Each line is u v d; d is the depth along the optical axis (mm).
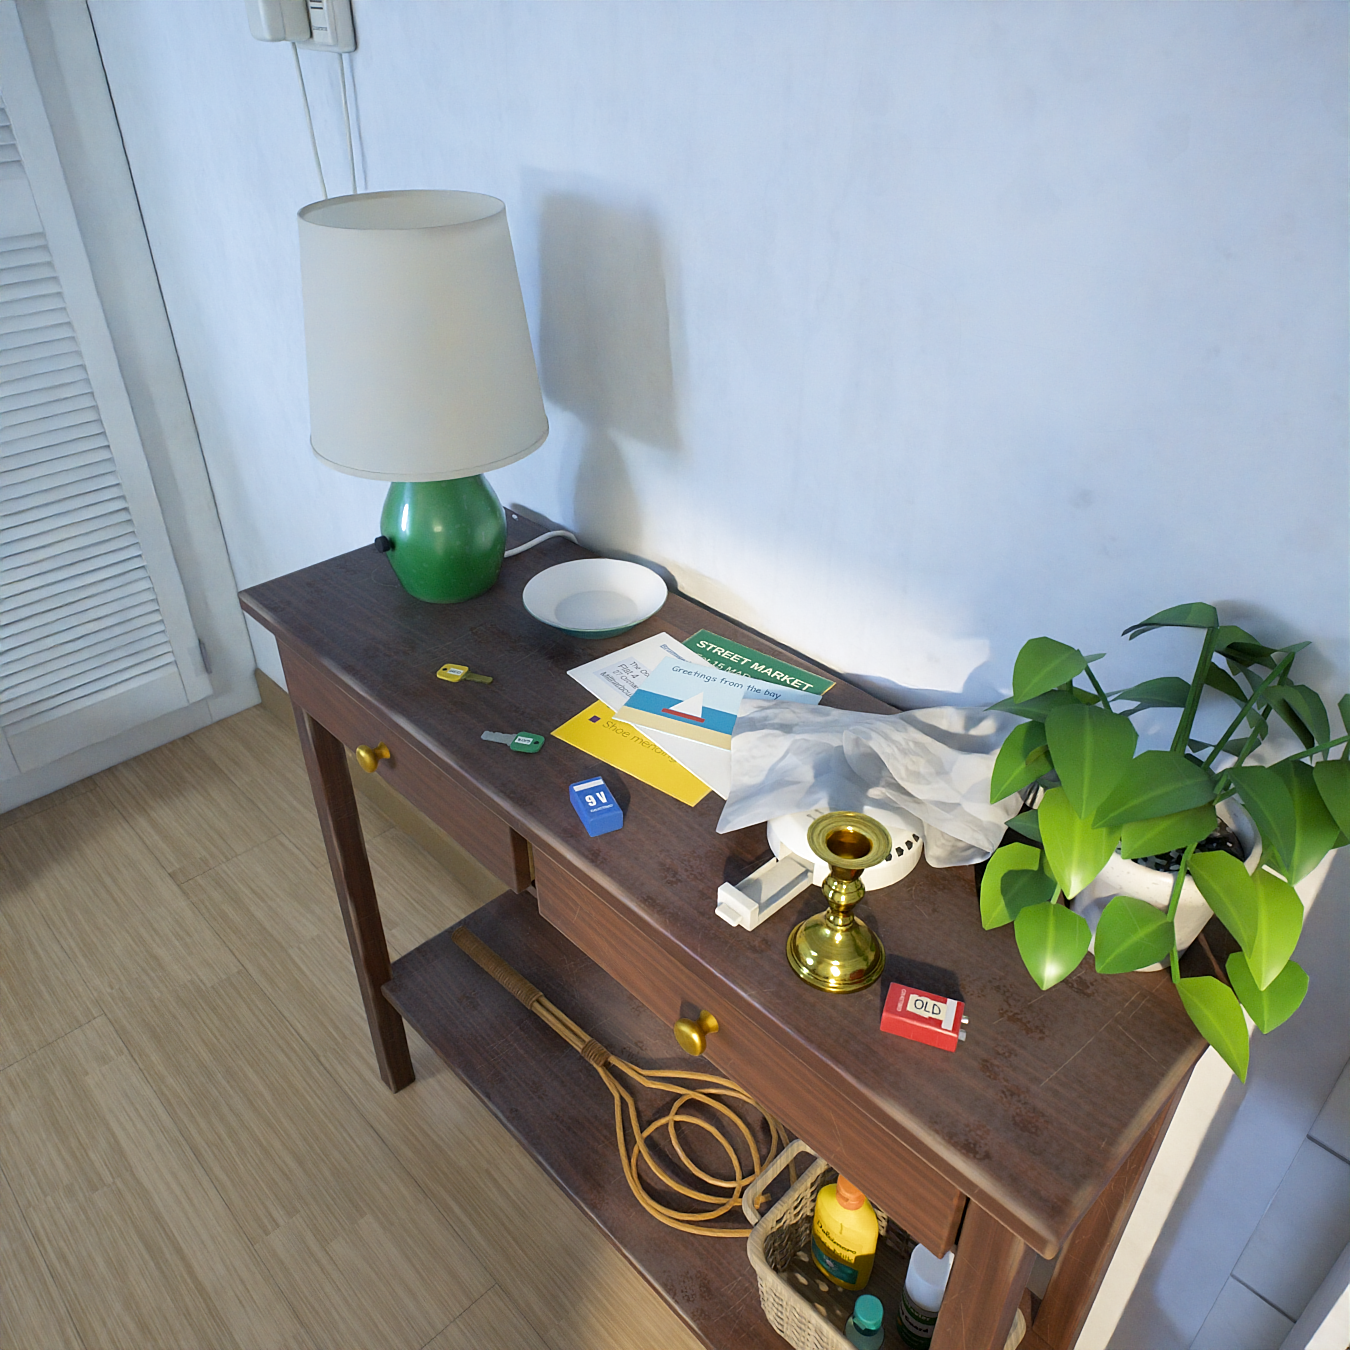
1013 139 685
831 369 861
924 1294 978
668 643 1004
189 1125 1478
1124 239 659
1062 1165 575
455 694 941
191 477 2006
